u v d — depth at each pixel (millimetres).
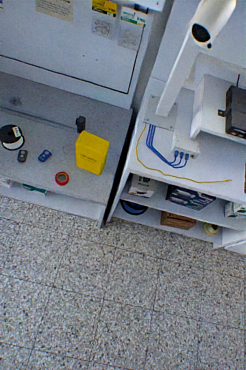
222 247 1638
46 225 1463
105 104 1272
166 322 1363
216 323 1414
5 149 1043
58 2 866
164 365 1267
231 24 814
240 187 909
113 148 1161
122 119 1251
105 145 924
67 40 996
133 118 1386
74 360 1197
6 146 1034
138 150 886
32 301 1273
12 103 1155
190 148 883
